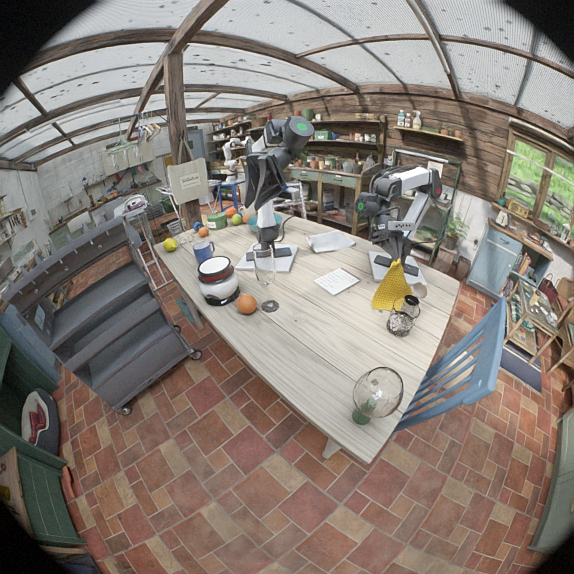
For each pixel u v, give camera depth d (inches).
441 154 70.91
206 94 83.20
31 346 29.68
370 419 15.48
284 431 40.39
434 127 65.08
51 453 18.99
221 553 17.97
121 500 21.06
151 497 24.35
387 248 24.72
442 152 69.97
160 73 32.19
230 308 26.88
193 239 44.86
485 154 55.37
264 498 28.73
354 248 39.19
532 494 14.13
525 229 56.88
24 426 17.13
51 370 37.12
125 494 22.65
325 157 107.67
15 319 24.35
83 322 25.11
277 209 140.29
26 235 52.65
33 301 15.62
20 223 43.12
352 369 19.95
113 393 33.73
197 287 30.50
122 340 40.82
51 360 38.45
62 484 15.80
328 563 17.40
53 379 37.96
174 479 29.13
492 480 23.02
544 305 45.88
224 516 24.76
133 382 38.10
